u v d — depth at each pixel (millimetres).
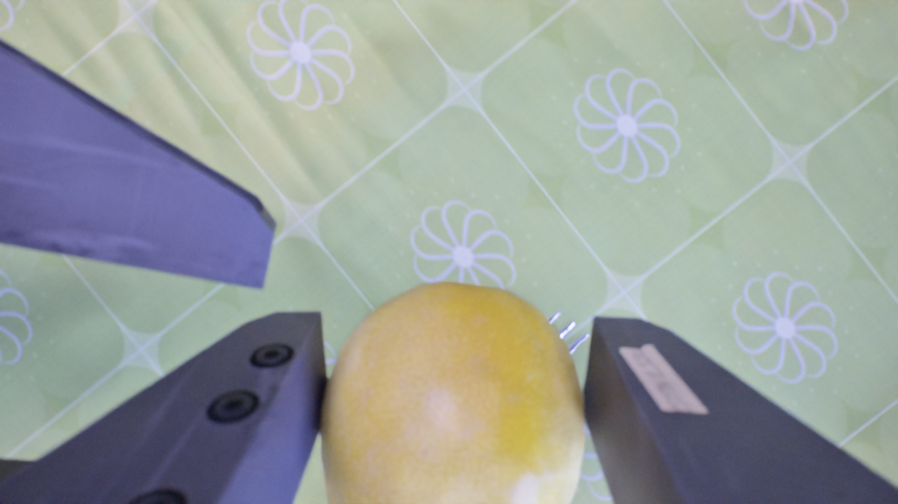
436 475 92
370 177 195
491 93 194
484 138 194
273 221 110
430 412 93
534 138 194
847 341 197
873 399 197
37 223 81
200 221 88
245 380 90
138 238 86
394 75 193
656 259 196
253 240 91
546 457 98
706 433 78
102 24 193
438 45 193
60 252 83
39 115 79
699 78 193
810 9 192
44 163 80
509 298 112
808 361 197
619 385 94
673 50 193
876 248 195
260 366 94
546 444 98
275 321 110
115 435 78
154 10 193
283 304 196
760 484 69
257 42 193
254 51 193
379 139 194
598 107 194
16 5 193
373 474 96
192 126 194
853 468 72
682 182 195
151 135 103
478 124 194
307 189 195
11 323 197
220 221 89
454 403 94
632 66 193
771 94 194
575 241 195
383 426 96
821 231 195
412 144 194
